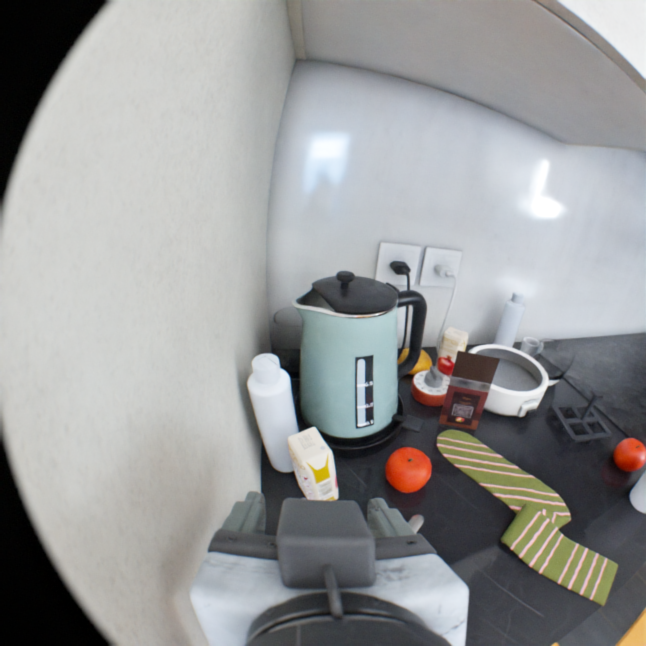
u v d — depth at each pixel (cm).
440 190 52.3
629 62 18.8
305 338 31.1
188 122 8.6
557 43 19.9
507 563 27.0
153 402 8.3
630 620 68.2
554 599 22.8
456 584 7.4
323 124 36.5
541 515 32.5
